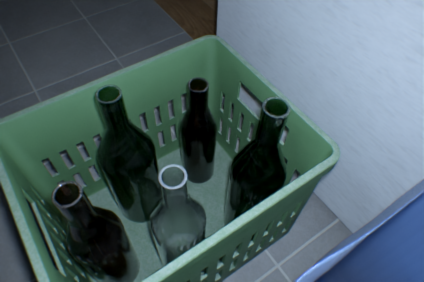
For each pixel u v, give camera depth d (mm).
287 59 509
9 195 345
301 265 549
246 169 625
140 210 591
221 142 667
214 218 587
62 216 580
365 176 484
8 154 420
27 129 425
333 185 558
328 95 472
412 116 376
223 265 447
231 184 626
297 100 534
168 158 656
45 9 932
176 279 355
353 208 541
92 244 554
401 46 350
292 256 557
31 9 931
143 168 640
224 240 334
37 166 479
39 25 891
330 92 466
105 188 614
